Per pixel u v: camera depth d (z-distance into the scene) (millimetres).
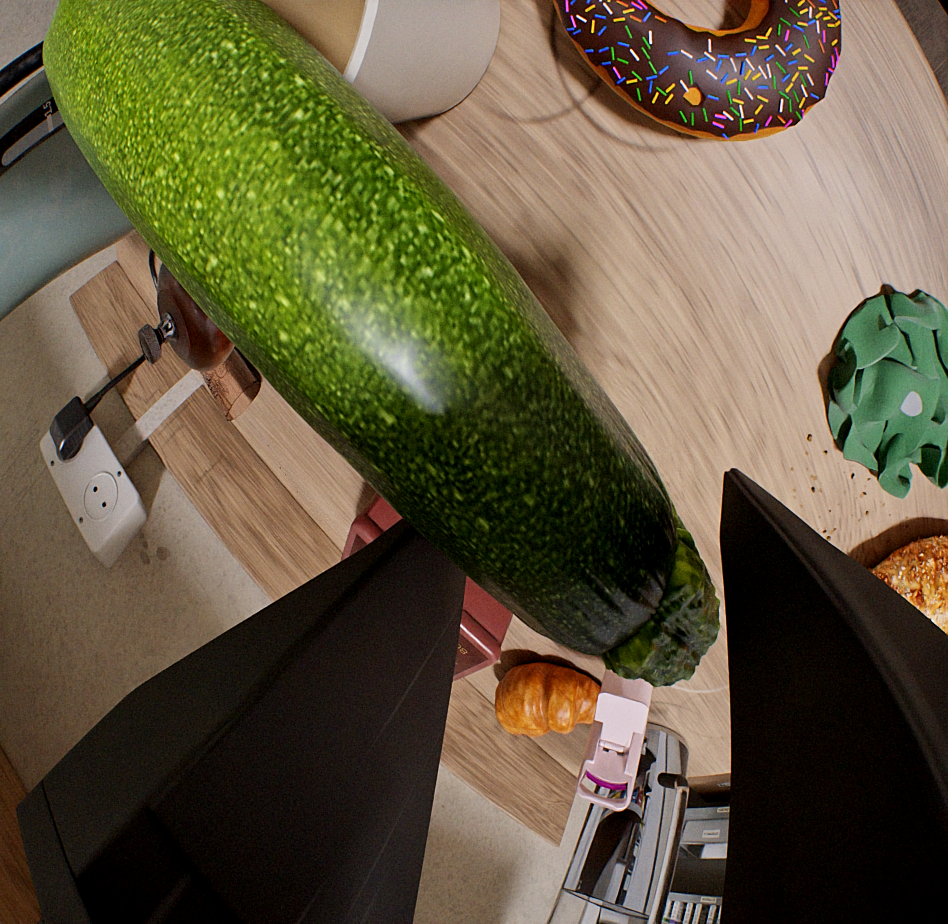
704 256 117
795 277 98
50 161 81
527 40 99
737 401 140
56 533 248
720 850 1269
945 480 70
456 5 71
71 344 295
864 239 70
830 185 70
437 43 77
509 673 342
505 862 404
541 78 107
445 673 69
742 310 119
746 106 61
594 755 224
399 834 53
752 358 126
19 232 82
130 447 314
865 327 84
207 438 372
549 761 475
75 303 296
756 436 142
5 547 199
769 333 116
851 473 118
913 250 54
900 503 103
